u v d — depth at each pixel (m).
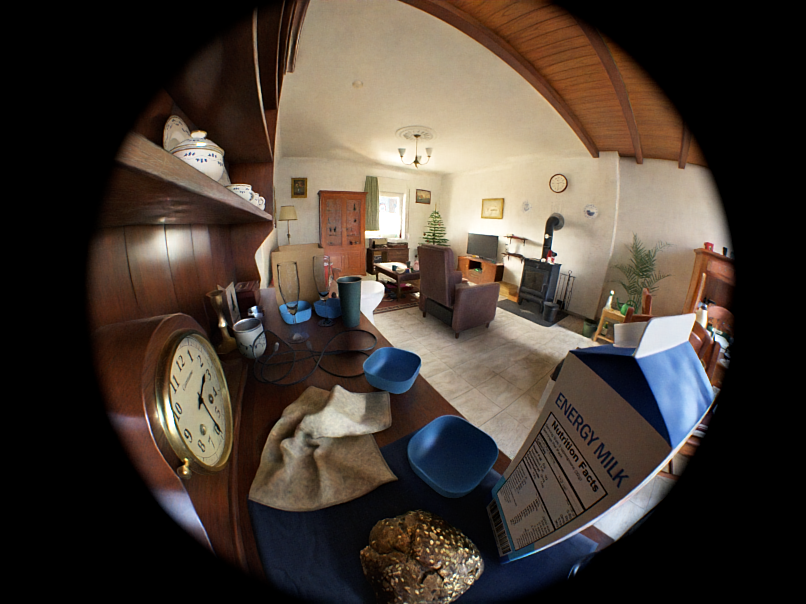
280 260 0.615
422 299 2.741
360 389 0.371
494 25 0.689
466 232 5.264
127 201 0.067
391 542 0.120
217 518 0.086
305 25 0.670
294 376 0.383
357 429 0.263
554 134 2.110
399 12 0.668
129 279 0.156
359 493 0.186
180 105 0.187
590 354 0.090
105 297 0.103
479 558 0.103
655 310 1.933
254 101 0.290
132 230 0.157
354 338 0.549
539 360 1.893
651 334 0.058
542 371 1.722
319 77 1.343
